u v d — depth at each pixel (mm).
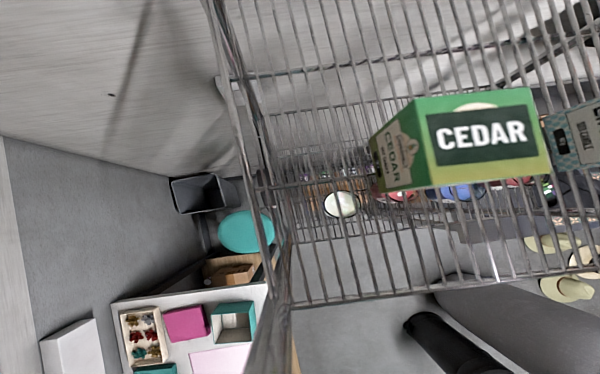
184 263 1209
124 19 281
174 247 1150
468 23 368
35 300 527
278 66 414
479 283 159
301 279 1595
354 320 1577
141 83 411
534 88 647
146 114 527
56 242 601
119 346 704
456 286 159
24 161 571
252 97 364
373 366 1560
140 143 703
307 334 1575
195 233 1420
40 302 535
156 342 700
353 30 350
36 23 272
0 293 470
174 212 1229
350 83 508
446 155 101
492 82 166
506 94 103
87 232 696
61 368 508
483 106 102
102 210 769
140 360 697
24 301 506
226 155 973
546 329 898
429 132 102
